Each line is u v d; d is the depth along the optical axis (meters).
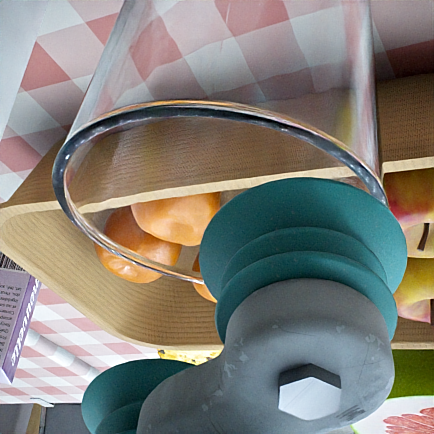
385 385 0.095
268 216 0.106
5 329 0.518
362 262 0.103
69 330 0.728
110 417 0.132
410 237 0.357
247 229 0.108
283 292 0.095
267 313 0.093
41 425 1.580
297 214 0.105
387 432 0.567
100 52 0.365
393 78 0.351
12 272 0.540
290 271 0.098
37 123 0.426
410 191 0.331
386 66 0.345
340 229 0.106
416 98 0.329
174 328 0.538
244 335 0.093
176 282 0.547
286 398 0.095
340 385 0.093
